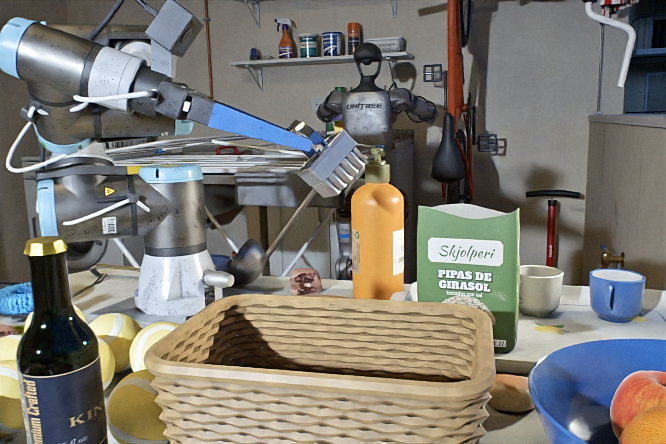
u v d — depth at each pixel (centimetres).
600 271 81.8
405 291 88.0
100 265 109.2
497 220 66.3
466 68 311.6
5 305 87.5
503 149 313.3
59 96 64.8
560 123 303.2
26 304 88.3
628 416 45.1
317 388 39.4
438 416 38.0
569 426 47.8
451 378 53.7
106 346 60.6
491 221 66.5
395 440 39.4
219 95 354.4
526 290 80.0
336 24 327.2
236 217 365.1
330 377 39.3
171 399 42.9
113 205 79.1
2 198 330.5
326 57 310.5
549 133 305.5
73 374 41.3
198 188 85.1
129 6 361.3
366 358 55.9
